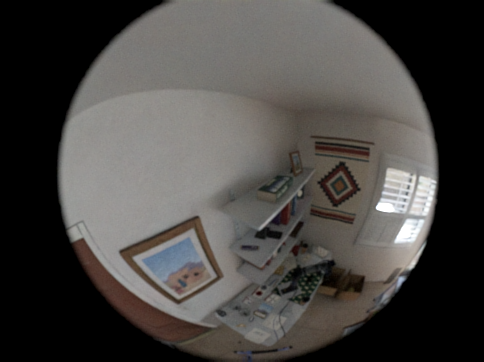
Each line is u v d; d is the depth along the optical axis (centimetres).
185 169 47.9
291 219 90.4
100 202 19.6
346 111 83.6
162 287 34.7
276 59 25.3
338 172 110.9
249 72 34.8
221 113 56.8
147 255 32.9
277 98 72.2
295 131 127.6
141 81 20.4
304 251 135.1
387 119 56.0
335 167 112.0
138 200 33.3
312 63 24.2
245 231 83.9
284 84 46.4
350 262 109.0
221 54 21.6
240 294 91.4
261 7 5.5
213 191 60.1
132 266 24.5
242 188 75.6
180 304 41.5
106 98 14.6
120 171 27.0
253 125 75.4
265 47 19.4
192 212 52.3
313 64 24.6
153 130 35.1
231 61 26.1
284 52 21.0
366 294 50.9
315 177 129.6
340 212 116.5
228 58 24.2
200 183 54.2
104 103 15.4
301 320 69.0
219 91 52.2
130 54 7.0
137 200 32.9
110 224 22.3
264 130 84.6
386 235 67.7
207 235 59.6
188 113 44.4
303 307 62.1
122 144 26.4
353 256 106.0
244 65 29.3
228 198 68.2
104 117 17.5
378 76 13.3
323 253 123.6
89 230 12.0
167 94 35.3
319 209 133.9
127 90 20.0
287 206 80.2
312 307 87.3
